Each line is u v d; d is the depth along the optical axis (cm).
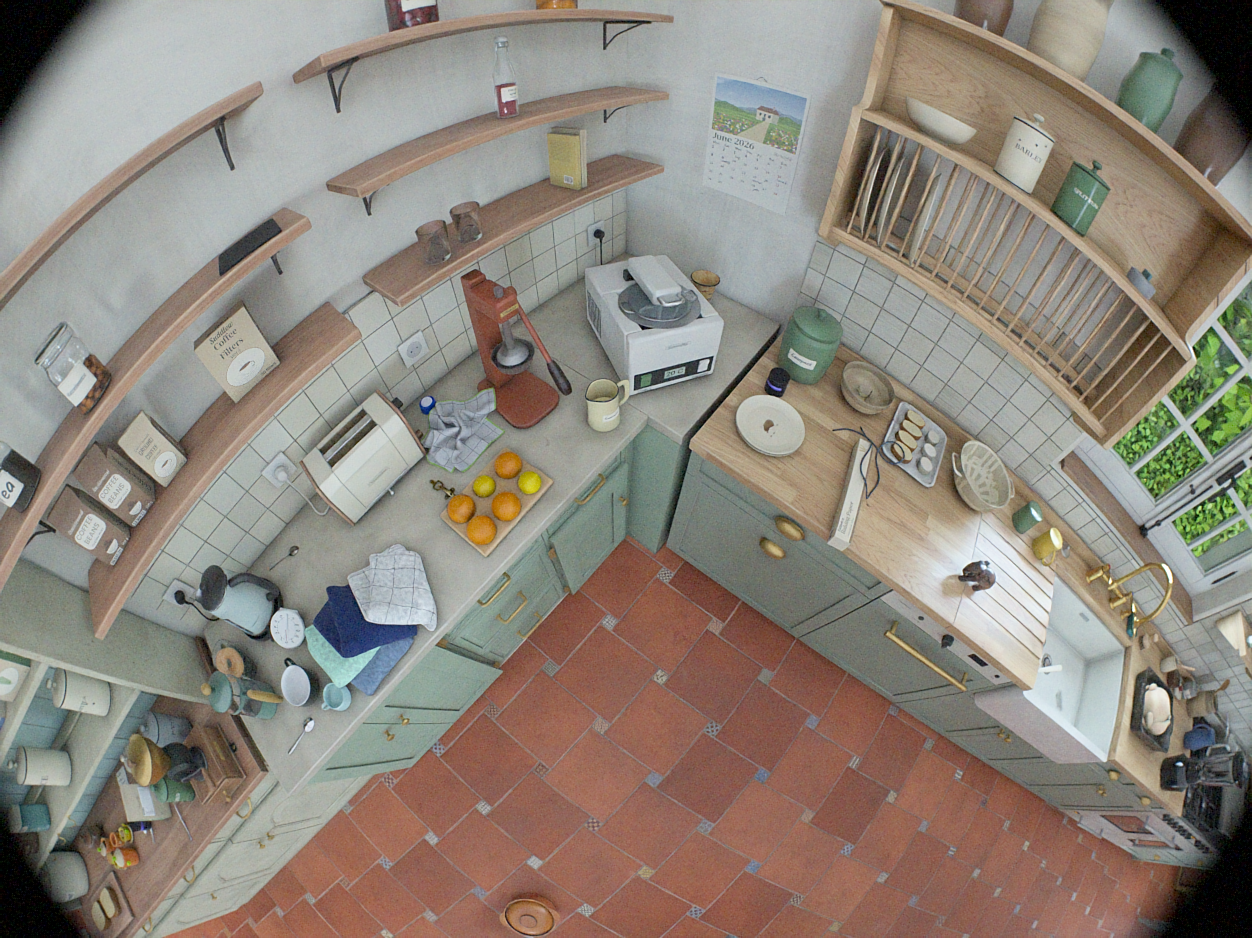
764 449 107.6
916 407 119.2
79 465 30.9
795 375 121.3
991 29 24.5
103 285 27.8
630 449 134.5
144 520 47.1
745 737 148.3
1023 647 77.7
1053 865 72.2
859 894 99.6
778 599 149.0
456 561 95.0
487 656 135.2
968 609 85.5
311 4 26.4
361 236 75.8
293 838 89.5
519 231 89.8
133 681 40.2
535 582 132.7
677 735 149.9
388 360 103.0
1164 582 57.1
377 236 79.4
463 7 48.4
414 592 85.4
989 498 99.8
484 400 116.9
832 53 59.0
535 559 122.7
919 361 109.6
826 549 108.9
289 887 86.4
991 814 106.6
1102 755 52.7
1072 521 89.5
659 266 107.3
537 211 93.1
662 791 137.1
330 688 74.6
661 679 162.5
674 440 117.1
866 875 104.9
